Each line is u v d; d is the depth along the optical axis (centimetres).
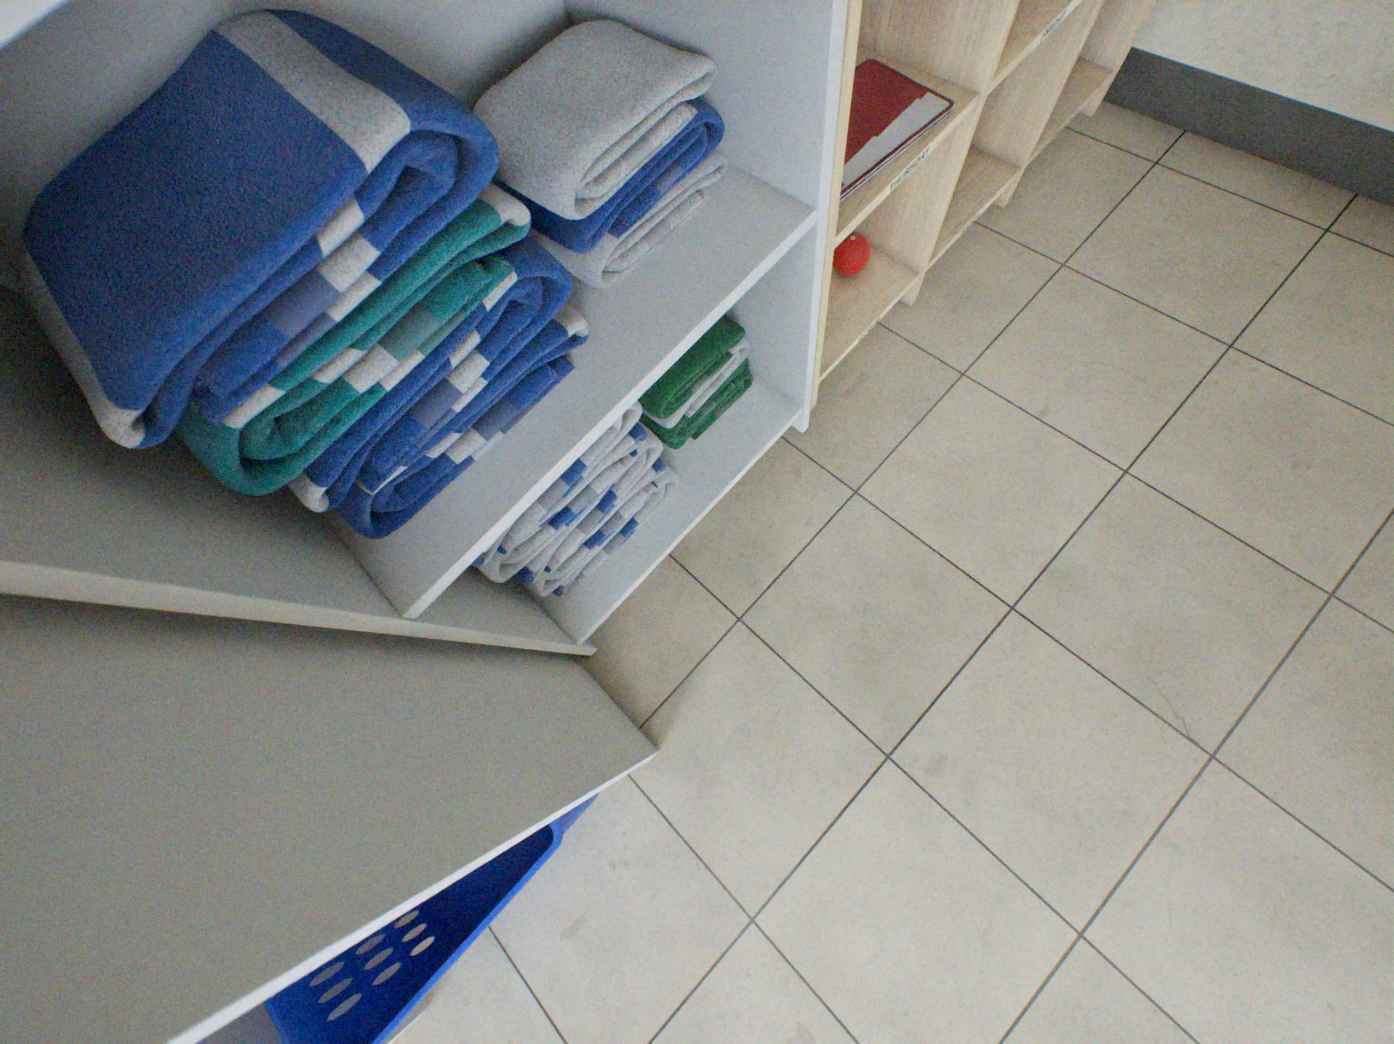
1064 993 67.9
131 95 38.5
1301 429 84.5
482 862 36.9
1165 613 79.5
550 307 44.0
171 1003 18.3
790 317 70.2
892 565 88.4
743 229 52.1
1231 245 96.3
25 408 30.6
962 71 65.2
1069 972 68.5
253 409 31.8
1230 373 89.1
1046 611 82.3
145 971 18.4
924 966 71.1
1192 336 92.2
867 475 94.0
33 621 25.4
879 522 91.0
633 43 45.5
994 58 61.8
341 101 28.7
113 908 19.1
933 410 95.8
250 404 31.7
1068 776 75.1
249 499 41.8
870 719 81.6
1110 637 79.7
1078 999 67.5
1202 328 92.3
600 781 59.2
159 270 28.7
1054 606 82.3
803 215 51.5
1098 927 69.4
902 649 84.0
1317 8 83.3
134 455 35.0
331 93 29.0
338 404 35.2
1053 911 70.7
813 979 72.7
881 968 71.8
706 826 80.7
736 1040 72.0
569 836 83.5
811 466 96.3
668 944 76.8
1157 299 95.4
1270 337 89.9
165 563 29.1
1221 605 78.6
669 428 83.9
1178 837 71.0
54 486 27.5
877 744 80.4
